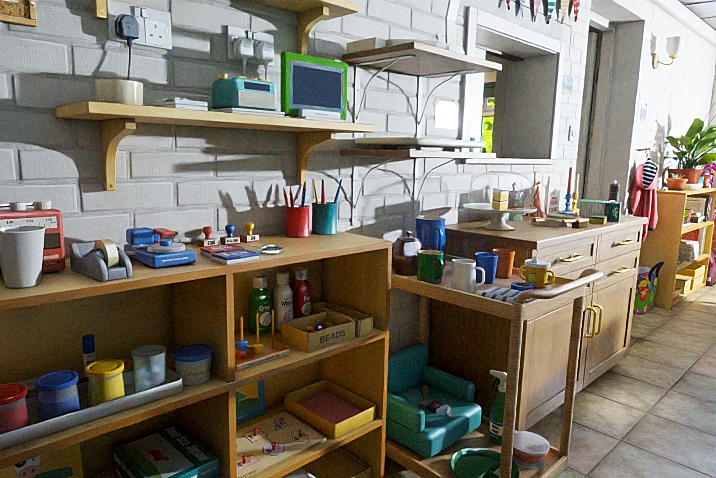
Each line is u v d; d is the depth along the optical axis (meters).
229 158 1.383
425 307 2.011
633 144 3.566
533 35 2.387
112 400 0.978
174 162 1.277
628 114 3.537
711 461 1.879
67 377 0.958
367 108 1.720
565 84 2.710
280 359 1.264
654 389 2.459
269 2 1.367
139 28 1.168
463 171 2.165
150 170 1.238
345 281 1.585
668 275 3.764
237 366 1.188
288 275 1.475
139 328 1.266
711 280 4.495
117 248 0.978
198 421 1.260
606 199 3.699
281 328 1.386
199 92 1.301
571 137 2.832
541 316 1.888
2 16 0.982
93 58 1.118
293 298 1.533
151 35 1.188
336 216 1.548
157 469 1.128
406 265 1.639
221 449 1.183
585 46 2.823
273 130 1.462
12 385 0.923
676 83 4.065
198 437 1.270
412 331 2.065
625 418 2.177
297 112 1.354
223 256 1.105
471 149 2.264
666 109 3.977
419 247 1.659
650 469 1.820
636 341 3.114
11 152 1.037
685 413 2.231
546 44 2.484
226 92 1.171
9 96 1.024
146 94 1.207
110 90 0.982
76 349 1.169
